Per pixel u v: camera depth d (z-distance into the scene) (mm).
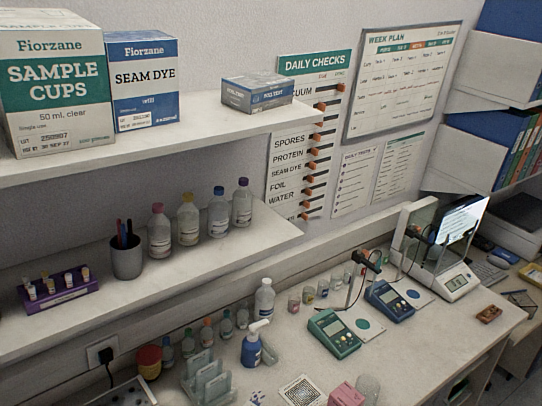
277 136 1398
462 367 1591
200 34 1099
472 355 1630
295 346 1582
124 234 1011
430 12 1597
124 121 891
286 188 1539
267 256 1670
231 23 1137
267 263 1638
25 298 957
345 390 1288
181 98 1103
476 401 2142
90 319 959
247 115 1047
